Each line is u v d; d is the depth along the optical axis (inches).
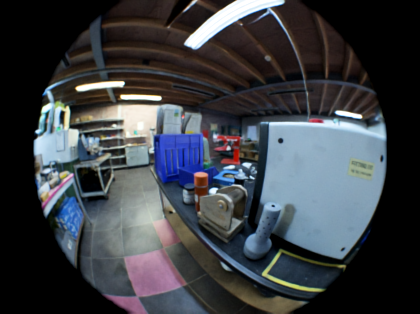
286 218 10.60
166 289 12.99
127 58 47.35
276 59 56.12
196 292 13.93
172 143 31.93
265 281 4.87
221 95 147.28
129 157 129.96
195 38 37.37
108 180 68.01
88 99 74.79
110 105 111.09
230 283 14.86
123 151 138.78
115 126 115.37
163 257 27.24
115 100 109.04
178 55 55.89
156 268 21.05
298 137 9.57
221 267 21.22
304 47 28.26
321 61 29.97
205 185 18.50
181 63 75.25
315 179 7.92
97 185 49.61
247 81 108.11
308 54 32.54
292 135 10.18
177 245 35.09
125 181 91.68
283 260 6.99
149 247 30.36
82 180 39.71
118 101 118.77
